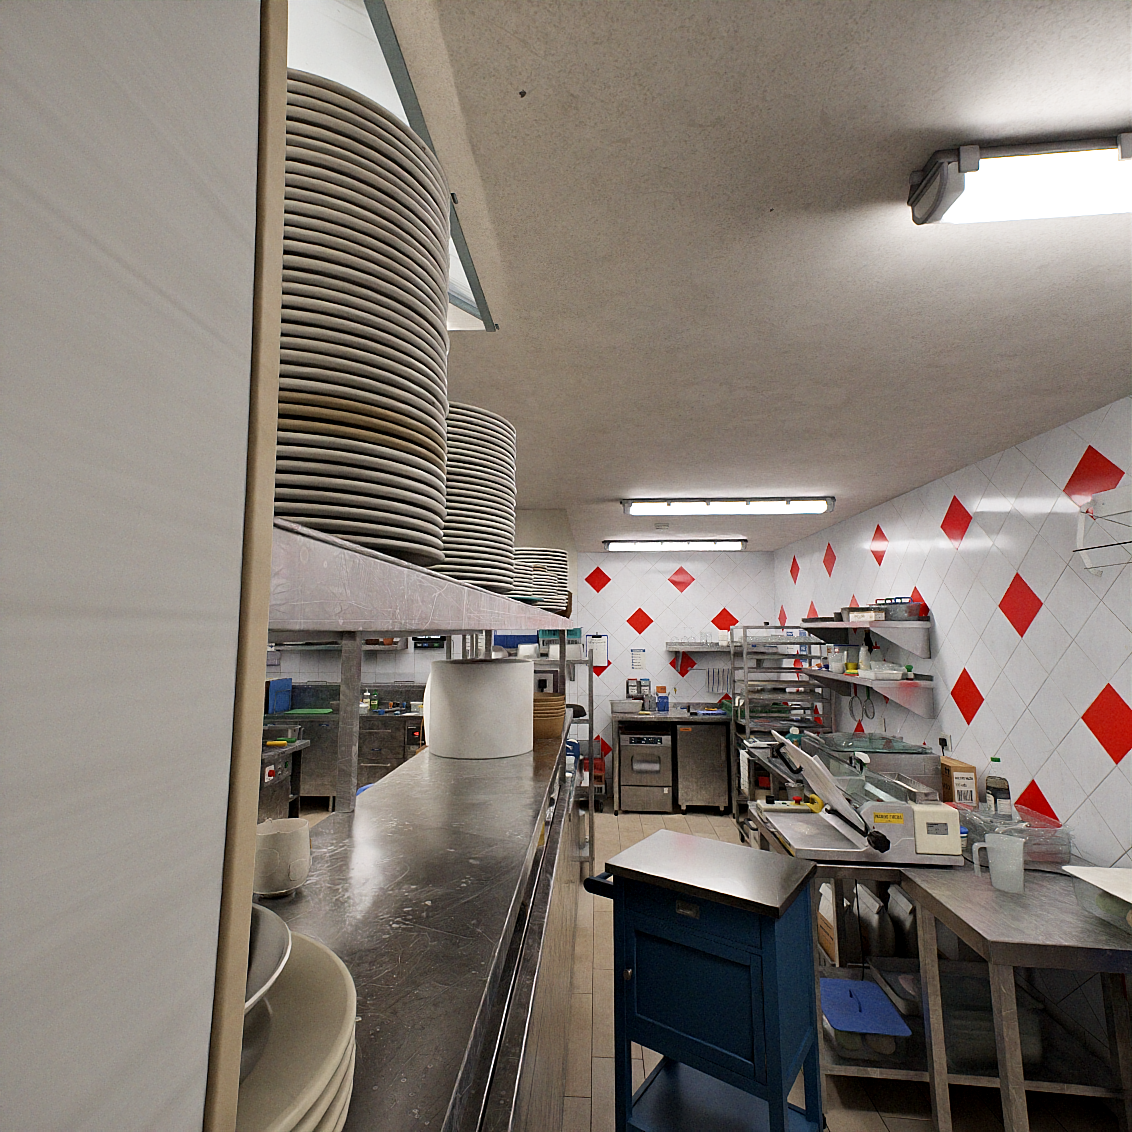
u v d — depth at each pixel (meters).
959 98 0.984
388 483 0.431
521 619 0.909
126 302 0.103
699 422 2.451
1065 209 1.107
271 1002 0.447
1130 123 1.043
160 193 0.111
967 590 3.111
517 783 1.429
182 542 0.115
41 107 0.089
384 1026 0.568
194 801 0.119
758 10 0.843
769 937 1.791
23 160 0.086
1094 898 2.029
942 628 3.332
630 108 0.990
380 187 0.441
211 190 0.126
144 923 0.107
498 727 1.714
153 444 0.108
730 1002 1.849
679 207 1.214
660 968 1.977
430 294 0.478
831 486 3.547
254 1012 0.446
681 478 3.357
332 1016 0.416
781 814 2.670
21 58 0.086
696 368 1.947
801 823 2.551
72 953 0.093
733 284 1.479
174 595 0.113
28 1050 0.087
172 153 0.115
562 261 1.387
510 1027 1.076
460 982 0.634
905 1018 2.483
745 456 2.932
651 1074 2.199
